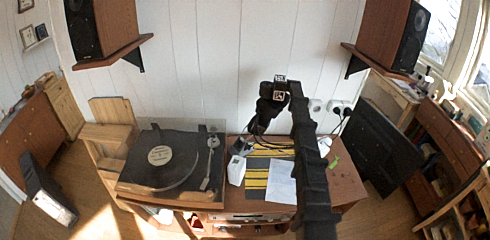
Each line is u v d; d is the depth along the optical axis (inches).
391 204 43.45
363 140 51.73
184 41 23.63
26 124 27.14
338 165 29.21
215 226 34.41
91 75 25.09
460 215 17.42
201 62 25.97
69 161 46.78
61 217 25.28
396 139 39.48
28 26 24.97
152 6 19.68
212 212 21.88
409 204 41.91
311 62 26.59
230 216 27.00
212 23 22.29
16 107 24.52
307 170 9.67
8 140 17.80
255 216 27.30
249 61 26.29
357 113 54.35
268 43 24.55
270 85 19.32
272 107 19.94
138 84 27.50
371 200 45.87
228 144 32.21
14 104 24.05
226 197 23.89
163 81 27.57
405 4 11.06
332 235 6.76
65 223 26.19
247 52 25.35
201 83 28.31
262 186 25.69
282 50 25.29
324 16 21.78
